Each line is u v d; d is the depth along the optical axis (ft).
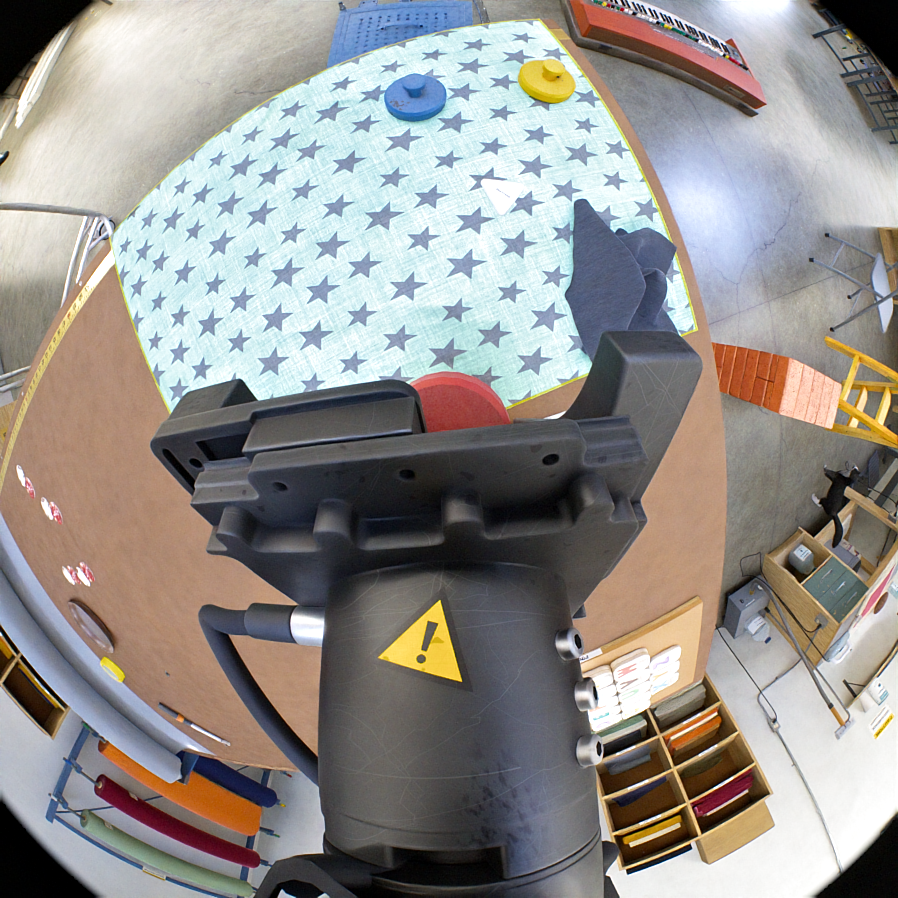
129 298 1.011
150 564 1.516
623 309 1.094
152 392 1.179
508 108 0.875
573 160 0.960
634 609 1.743
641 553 1.587
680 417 0.222
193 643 1.773
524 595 0.184
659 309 1.089
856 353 3.338
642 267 1.108
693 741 3.891
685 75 2.286
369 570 0.193
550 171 0.980
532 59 0.766
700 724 4.112
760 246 3.514
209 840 2.554
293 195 0.965
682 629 1.785
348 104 0.835
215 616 0.245
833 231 3.161
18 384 1.885
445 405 0.565
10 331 2.898
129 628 1.775
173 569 1.525
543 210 1.037
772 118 2.392
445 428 0.582
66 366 1.062
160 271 0.996
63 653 1.970
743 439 4.675
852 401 4.539
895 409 4.570
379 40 2.025
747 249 3.555
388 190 0.992
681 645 1.861
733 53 1.592
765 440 4.713
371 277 1.103
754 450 4.767
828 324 3.922
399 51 0.737
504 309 1.165
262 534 0.180
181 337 1.111
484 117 0.891
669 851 1.973
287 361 1.187
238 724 2.257
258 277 1.066
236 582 1.551
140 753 2.068
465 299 1.148
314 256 1.060
